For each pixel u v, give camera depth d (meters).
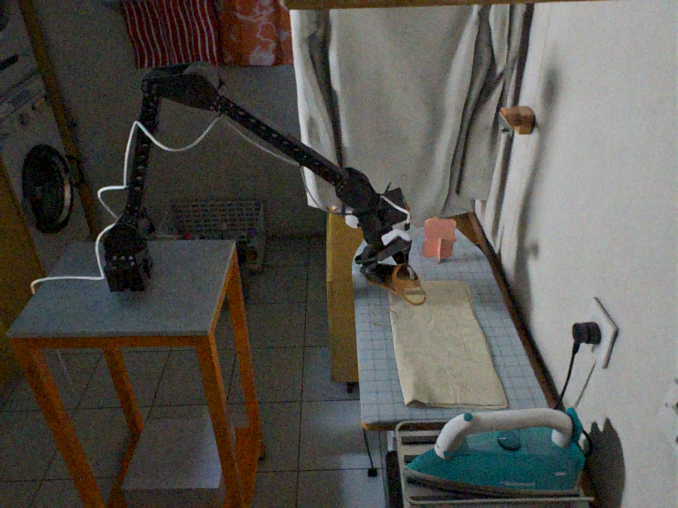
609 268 0.907
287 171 3.046
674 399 0.733
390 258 1.520
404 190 1.458
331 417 2.190
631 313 0.844
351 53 1.252
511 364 1.188
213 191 3.103
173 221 3.154
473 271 1.463
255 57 2.623
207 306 1.323
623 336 0.869
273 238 3.266
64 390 2.336
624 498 0.884
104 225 3.207
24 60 2.567
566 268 1.076
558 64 1.089
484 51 1.261
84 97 2.806
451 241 1.484
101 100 2.815
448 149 1.380
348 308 2.049
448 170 1.412
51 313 1.315
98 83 2.769
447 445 0.922
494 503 0.944
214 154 2.984
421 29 1.259
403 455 1.024
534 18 1.211
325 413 2.206
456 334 1.265
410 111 1.350
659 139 0.759
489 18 1.216
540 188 1.200
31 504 1.920
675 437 0.725
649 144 0.784
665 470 0.770
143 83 1.097
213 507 1.723
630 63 0.828
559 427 0.910
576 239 1.028
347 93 1.302
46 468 2.033
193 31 2.462
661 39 0.750
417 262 1.502
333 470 1.997
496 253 1.545
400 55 1.298
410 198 1.467
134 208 1.280
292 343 2.536
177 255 1.503
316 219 3.213
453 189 1.459
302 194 3.124
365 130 1.358
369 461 2.024
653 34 0.768
